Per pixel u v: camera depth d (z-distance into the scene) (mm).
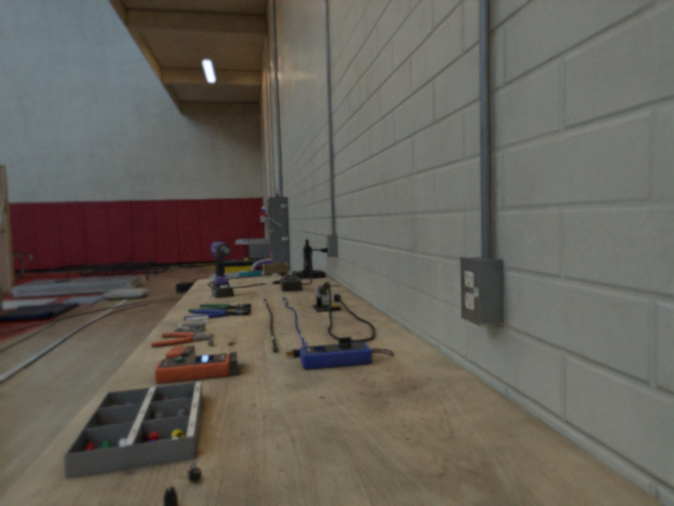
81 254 13487
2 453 2666
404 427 722
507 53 793
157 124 13718
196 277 10913
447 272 1070
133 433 663
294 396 862
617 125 567
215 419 774
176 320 1578
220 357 1012
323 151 2726
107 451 622
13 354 4745
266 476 597
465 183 963
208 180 14051
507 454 633
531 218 744
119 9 7341
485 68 832
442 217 1085
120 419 767
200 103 13726
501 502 530
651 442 540
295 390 892
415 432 704
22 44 13009
